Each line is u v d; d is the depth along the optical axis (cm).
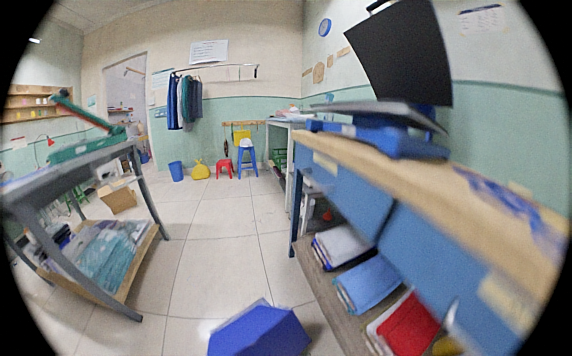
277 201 147.0
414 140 19.0
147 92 124.0
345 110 33.4
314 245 67.7
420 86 29.5
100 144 26.6
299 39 160.4
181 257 70.1
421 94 31.3
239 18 120.9
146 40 84.1
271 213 127.9
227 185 174.3
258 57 160.4
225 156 202.2
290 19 139.7
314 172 41.2
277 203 143.6
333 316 36.3
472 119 23.8
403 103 15.8
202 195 147.2
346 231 64.3
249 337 19.5
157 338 20.3
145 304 32.2
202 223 105.6
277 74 179.7
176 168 165.6
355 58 84.5
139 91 226.2
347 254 52.8
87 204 75.1
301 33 155.7
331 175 32.8
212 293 53.6
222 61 148.0
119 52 69.0
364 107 24.2
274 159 201.6
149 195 64.7
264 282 65.7
